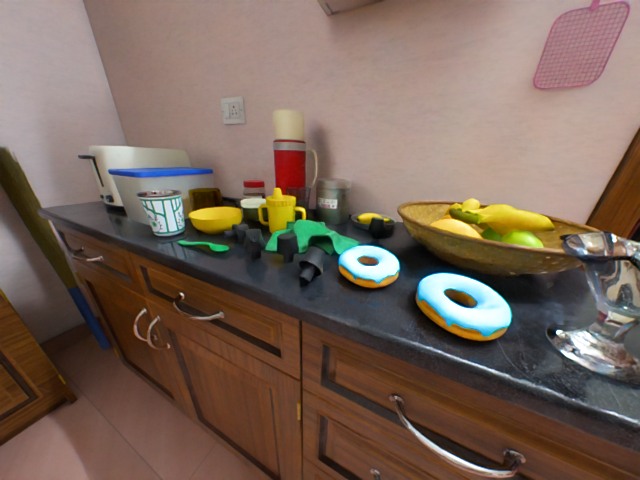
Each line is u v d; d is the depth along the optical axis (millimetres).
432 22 461
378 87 546
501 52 432
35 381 718
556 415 168
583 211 458
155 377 754
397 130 560
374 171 622
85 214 593
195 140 902
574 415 162
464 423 230
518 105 446
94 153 593
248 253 389
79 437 735
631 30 358
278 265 349
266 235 479
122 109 1052
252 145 780
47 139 898
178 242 417
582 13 373
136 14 811
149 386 902
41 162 895
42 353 721
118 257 523
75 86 940
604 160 420
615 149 409
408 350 210
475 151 504
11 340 656
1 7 752
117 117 1085
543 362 193
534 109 438
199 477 653
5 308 634
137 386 901
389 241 467
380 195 638
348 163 647
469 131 496
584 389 171
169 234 450
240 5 628
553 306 270
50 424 768
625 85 379
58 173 942
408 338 214
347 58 554
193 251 390
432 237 333
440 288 246
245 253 388
